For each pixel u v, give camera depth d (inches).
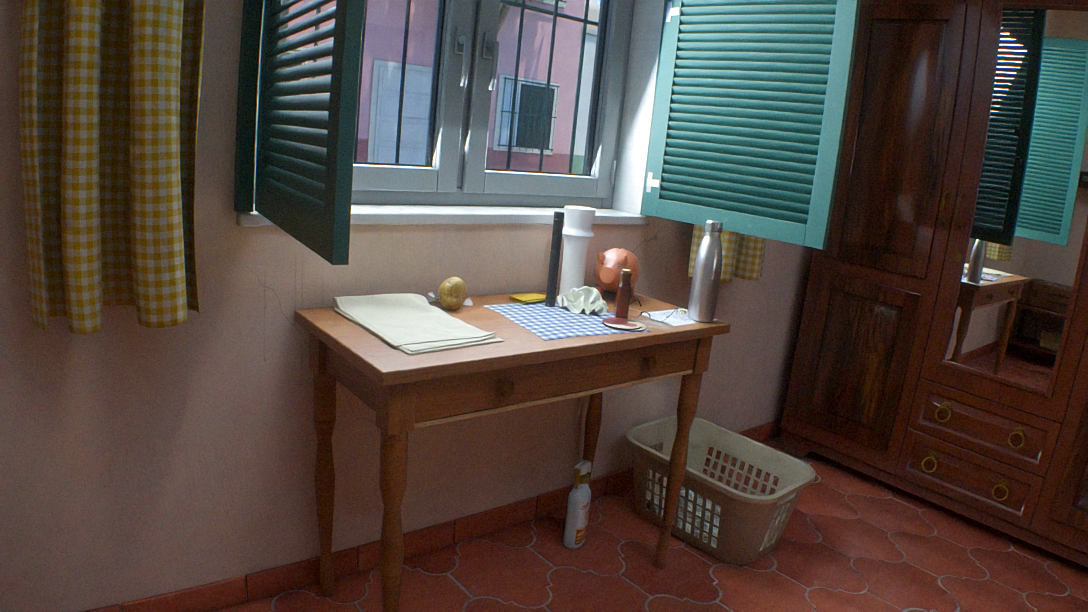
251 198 56.10
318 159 39.84
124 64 46.76
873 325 101.35
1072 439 79.94
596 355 63.20
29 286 43.57
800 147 70.40
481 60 72.35
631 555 82.00
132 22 41.65
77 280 42.74
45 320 42.77
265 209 52.69
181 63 48.18
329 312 61.54
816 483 105.04
